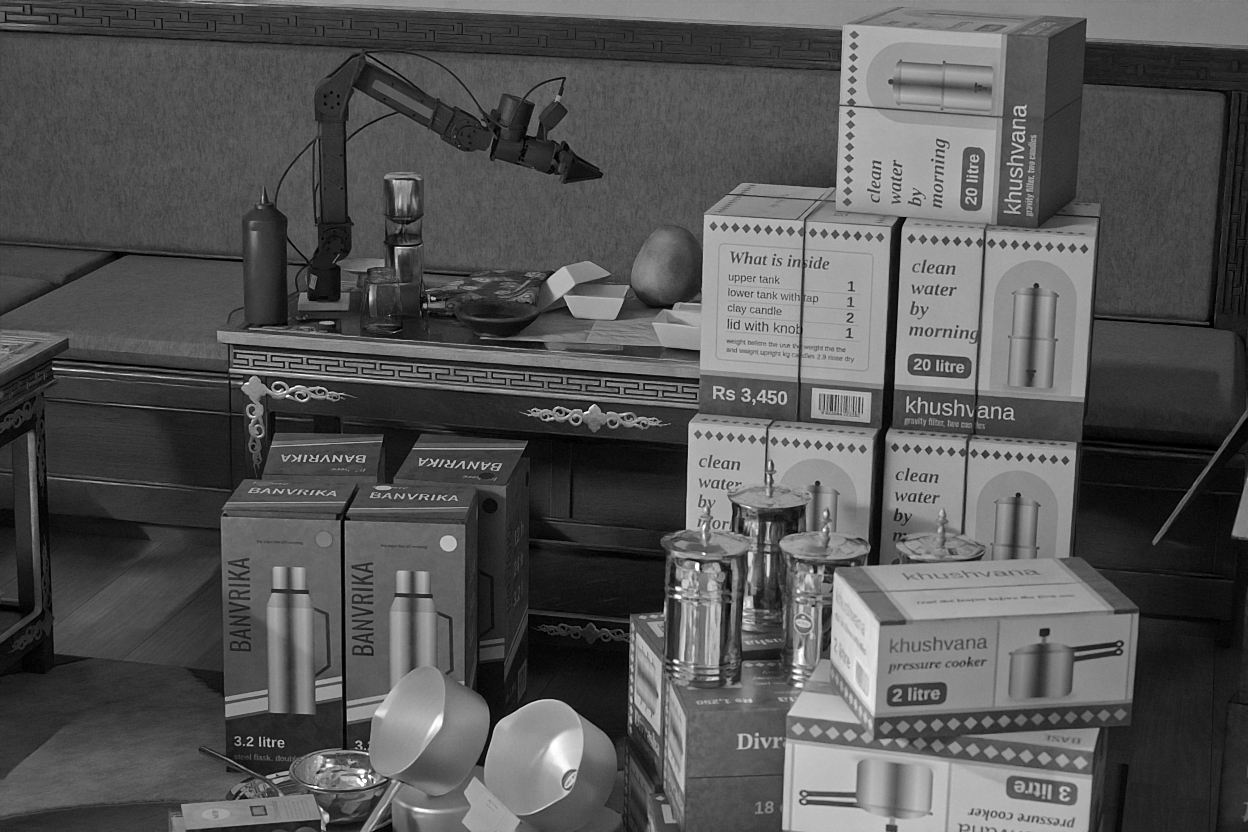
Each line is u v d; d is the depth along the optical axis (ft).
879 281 12.740
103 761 13.901
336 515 13.462
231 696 13.681
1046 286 12.597
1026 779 10.378
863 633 10.420
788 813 10.694
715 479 13.030
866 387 12.891
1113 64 17.621
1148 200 17.737
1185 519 15.891
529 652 15.717
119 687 14.951
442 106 15.351
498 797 12.332
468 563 13.582
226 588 13.526
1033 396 12.742
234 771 13.792
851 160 12.909
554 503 16.762
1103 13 17.845
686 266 15.564
